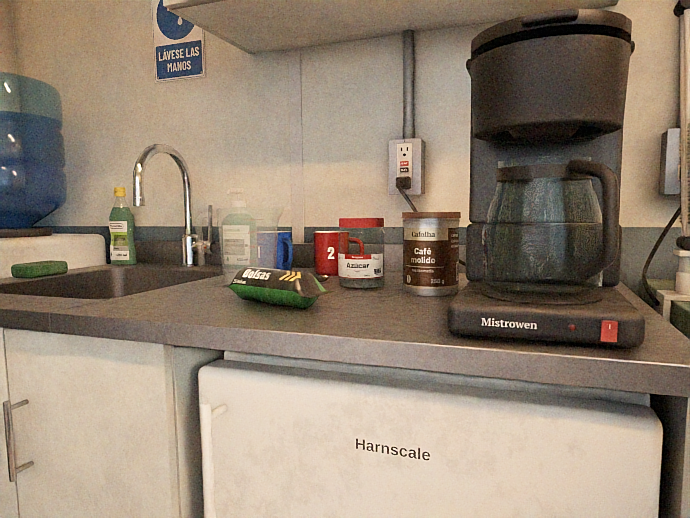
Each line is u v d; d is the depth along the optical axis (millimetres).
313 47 1167
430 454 559
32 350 759
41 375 758
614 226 464
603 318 485
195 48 1272
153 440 695
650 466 484
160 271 1227
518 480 529
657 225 964
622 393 545
